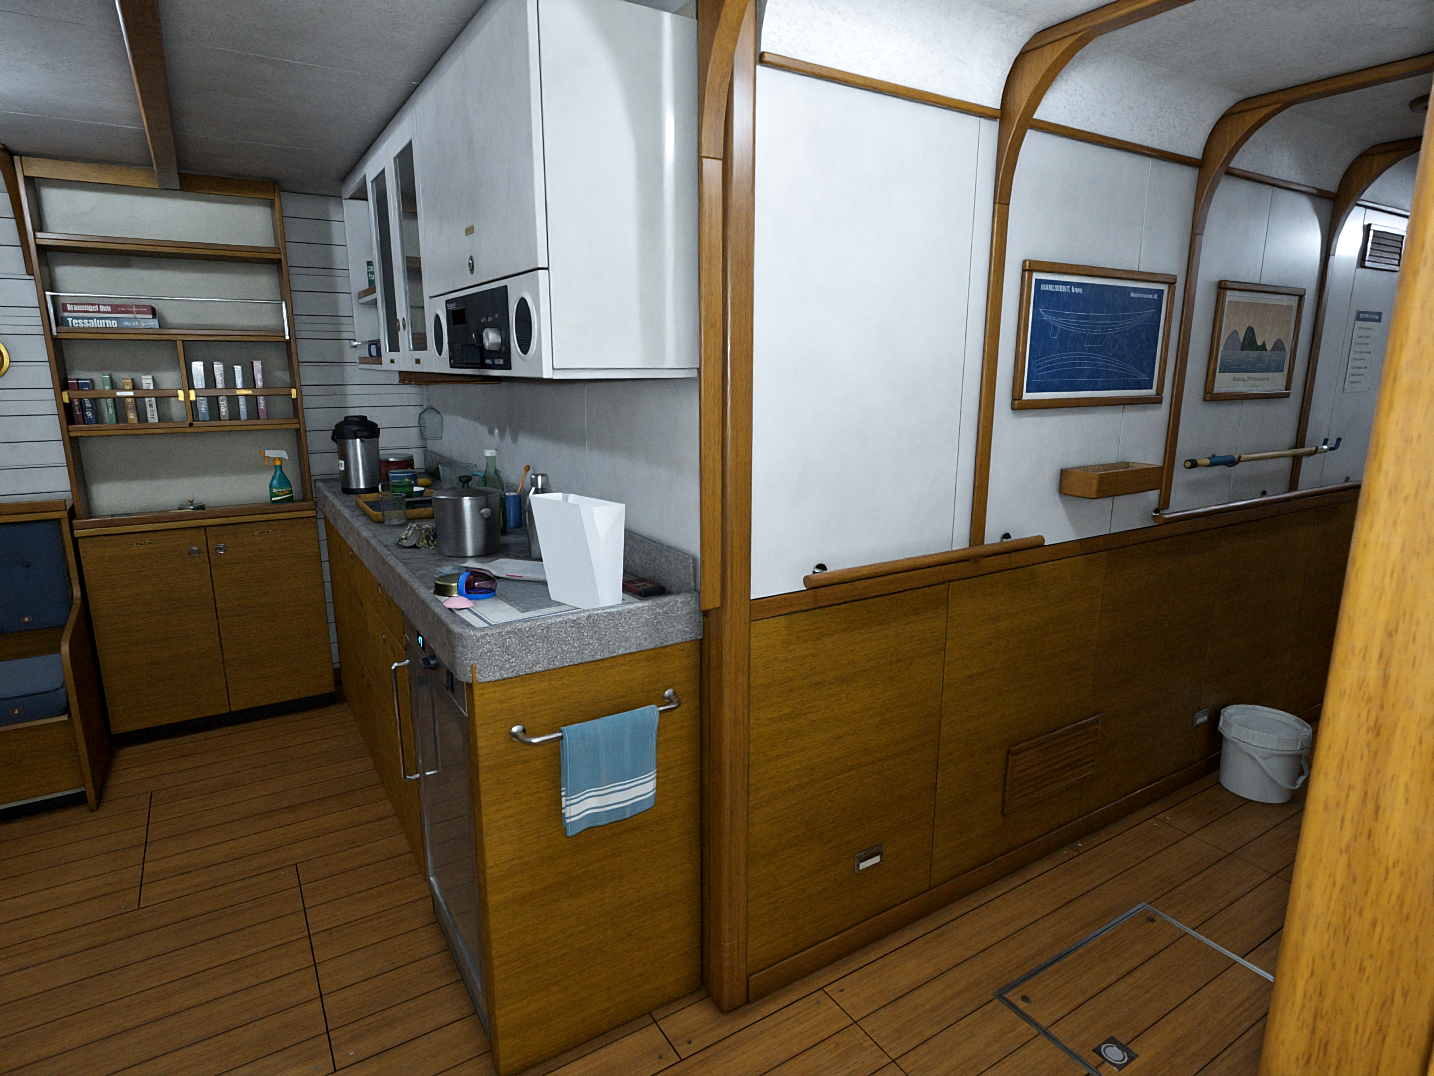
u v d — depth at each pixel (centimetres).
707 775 172.5
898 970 191.2
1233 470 253.9
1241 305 236.8
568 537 156.3
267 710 326.9
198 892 218.7
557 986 164.0
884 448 172.5
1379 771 55.7
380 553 200.1
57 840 242.2
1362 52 172.5
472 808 154.2
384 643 222.3
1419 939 54.9
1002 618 205.1
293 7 151.7
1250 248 235.2
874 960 194.6
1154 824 251.8
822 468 164.4
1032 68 164.5
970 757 208.7
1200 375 233.5
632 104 138.6
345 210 301.3
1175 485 237.2
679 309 150.6
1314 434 279.0
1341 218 255.0
